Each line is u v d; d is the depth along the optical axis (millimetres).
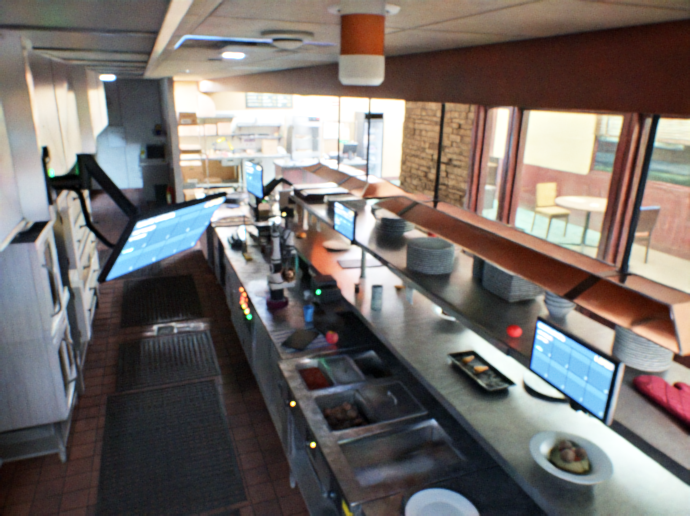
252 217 5415
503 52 1921
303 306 3762
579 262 2006
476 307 2396
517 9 1164
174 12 899
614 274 1868
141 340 5133
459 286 2653
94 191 12056
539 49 1748
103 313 5743
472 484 2073
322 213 4186
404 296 3387
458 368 2511
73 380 3507
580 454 1814
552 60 1698
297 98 13025
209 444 3646
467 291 2588
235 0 1111
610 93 1501
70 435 3724
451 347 2717
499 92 1964
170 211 1662
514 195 4938
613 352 1941
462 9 1175
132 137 11986
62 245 3770
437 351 2673
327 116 13438
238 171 13003
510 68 1893
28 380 3174
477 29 1539
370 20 633
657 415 1604
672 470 1415
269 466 3450
